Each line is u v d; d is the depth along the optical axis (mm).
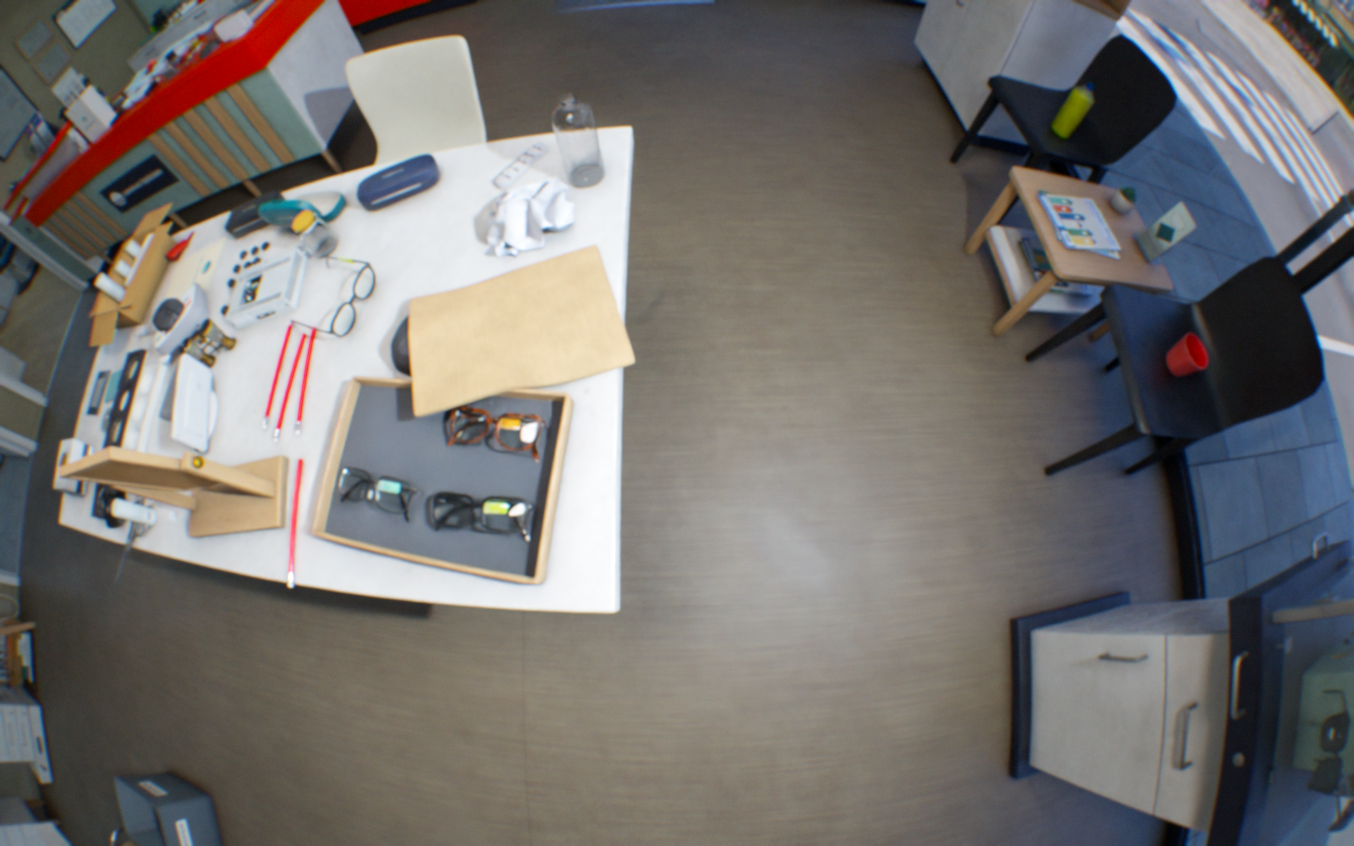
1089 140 1231
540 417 613
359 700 1150
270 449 618
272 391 643
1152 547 1210
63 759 840
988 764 1046
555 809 1062
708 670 1187
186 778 981
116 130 996
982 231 1455
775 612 1230
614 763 1108
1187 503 1169
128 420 627
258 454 615
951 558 1253
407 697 1160
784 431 1389
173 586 1241
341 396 641
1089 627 942
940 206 1662
